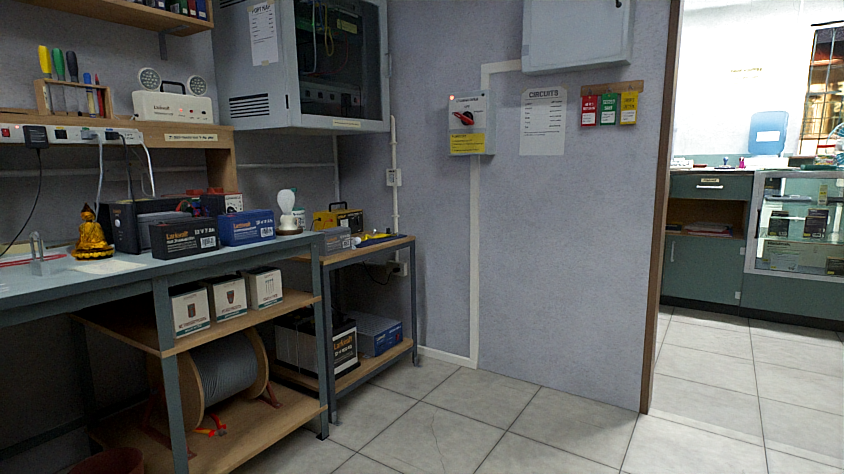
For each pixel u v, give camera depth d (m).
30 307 0.925
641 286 1.737
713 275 2.852
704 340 2.499
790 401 1.887
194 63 1.800
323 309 1.691
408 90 2.183
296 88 1.673
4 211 1.366
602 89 1.694
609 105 1.675
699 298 2.915
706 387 2.003
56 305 0.960
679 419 1.767
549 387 2.017
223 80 1.846
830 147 2.750
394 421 1.778
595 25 1.585
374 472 1.495
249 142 2.034
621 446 1.609
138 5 1.426
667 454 1.565
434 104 2.116
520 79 1.871
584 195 1.801
